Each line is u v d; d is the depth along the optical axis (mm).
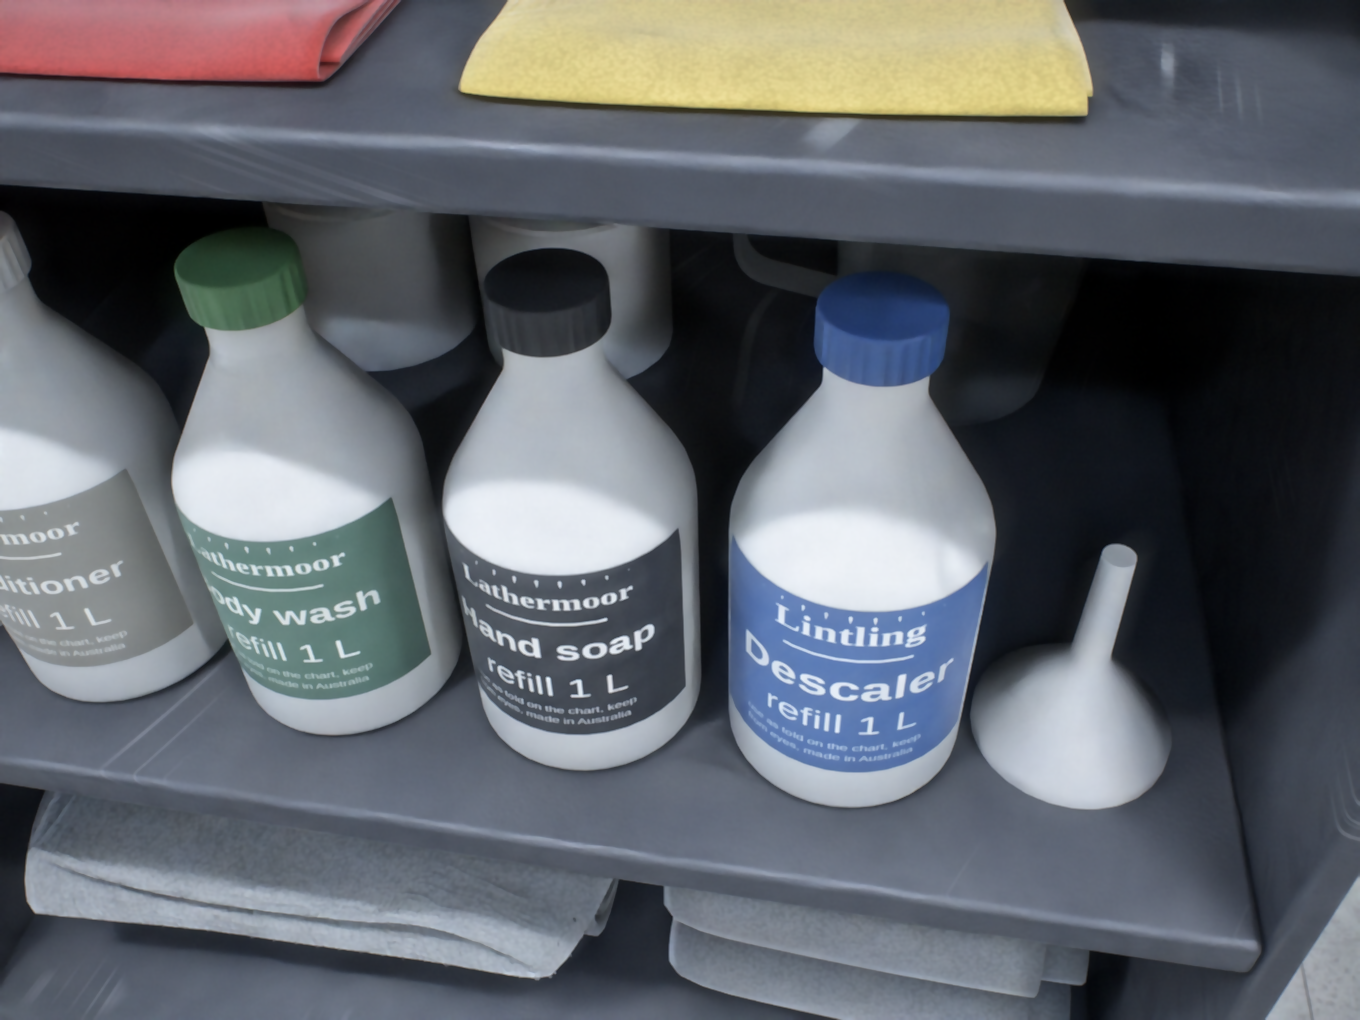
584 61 293
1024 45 284
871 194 268
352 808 489
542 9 318
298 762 507
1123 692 477
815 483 400
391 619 481
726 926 658
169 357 728
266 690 503
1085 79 283
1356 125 272
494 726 508
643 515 424
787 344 719
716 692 528
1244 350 538
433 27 330
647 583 435
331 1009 727
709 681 532
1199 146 266
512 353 400
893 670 423
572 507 414
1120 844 467
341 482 439
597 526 416
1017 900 451
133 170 299
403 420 469
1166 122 275
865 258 787
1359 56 299
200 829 672
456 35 325
